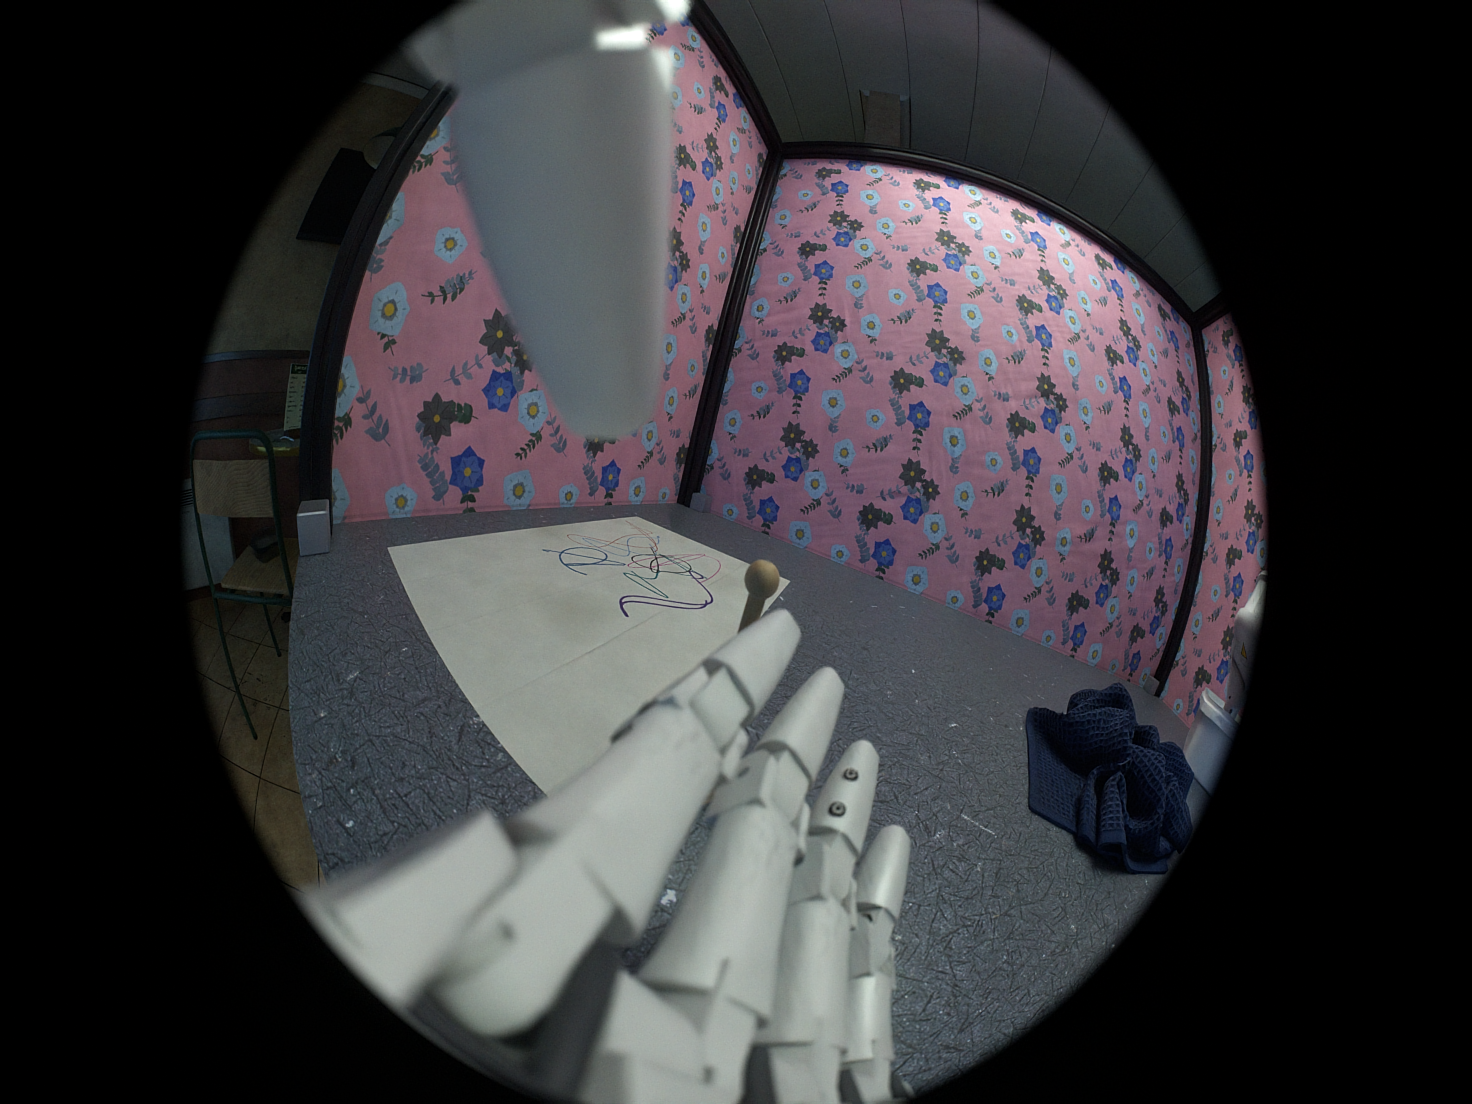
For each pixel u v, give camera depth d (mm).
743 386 760
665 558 426
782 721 62
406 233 150
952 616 527
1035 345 442
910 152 450
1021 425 486
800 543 729
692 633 273
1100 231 221
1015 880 68
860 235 590
